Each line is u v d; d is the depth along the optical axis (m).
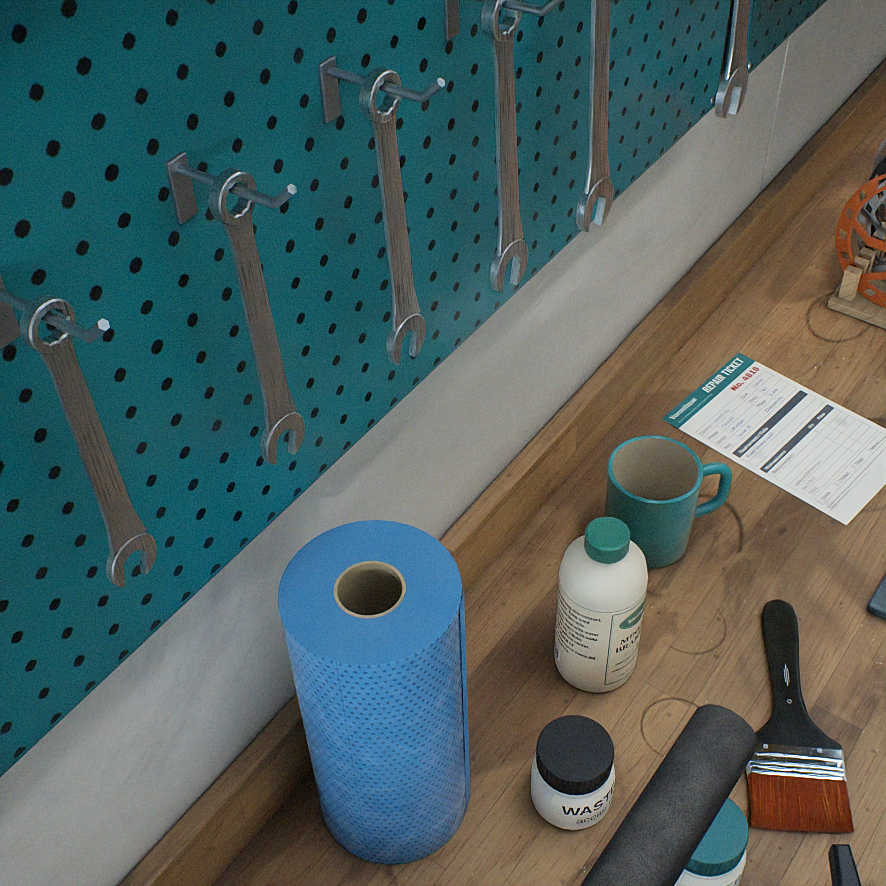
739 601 1.082
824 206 1.507
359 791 0.843
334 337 0.736
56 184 0.511
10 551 0.578
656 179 1.121
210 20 0.545
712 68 1.061
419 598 0.765
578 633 0.966
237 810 0.894
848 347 1.319
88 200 0.529
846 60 1.469
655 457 1.113
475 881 0.907
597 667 0.989
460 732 0.854
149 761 0.803
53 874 0.764
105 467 0.546
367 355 0.777
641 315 1.237
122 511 0.567
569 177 0.914
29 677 0.628
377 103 0.675
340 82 0.640
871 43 1.529
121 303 0.572
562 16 0.806
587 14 0.834
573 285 1.062
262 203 0.537
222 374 0.659
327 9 0.608
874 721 0.992
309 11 0.597
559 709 1.009
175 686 0.792
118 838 0.811
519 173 0.846
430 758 0.828
